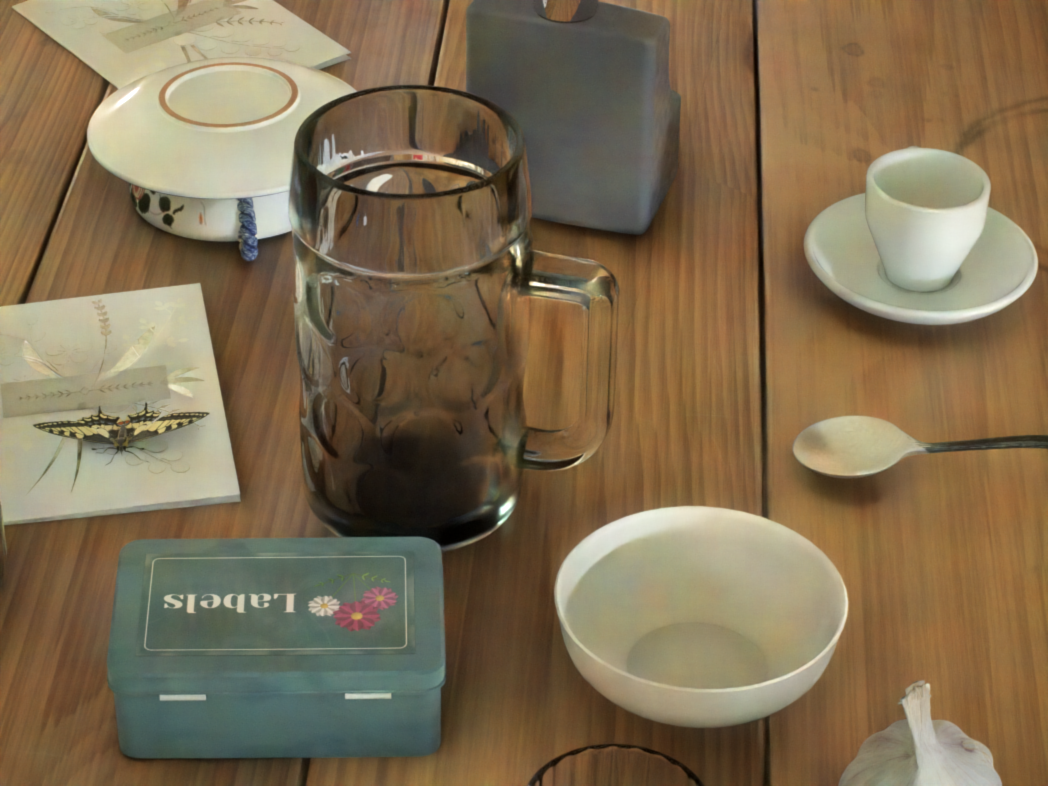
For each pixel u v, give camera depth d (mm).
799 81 1578
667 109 1426
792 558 1162
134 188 1454
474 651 1167
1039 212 1460
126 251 1429
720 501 1252
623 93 1389
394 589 1122
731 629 1167
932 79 1581
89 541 1229
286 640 1096
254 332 1367
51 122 1541
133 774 1104
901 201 1401
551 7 1374
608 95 1392
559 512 1246
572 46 1382
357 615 1108
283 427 1301
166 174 1405
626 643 1158
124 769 1107
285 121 1428
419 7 1654
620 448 1286
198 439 1285
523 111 1414
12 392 1320
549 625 1181
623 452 1283
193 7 1649
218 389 1318
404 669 1082
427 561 1137
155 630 1101
